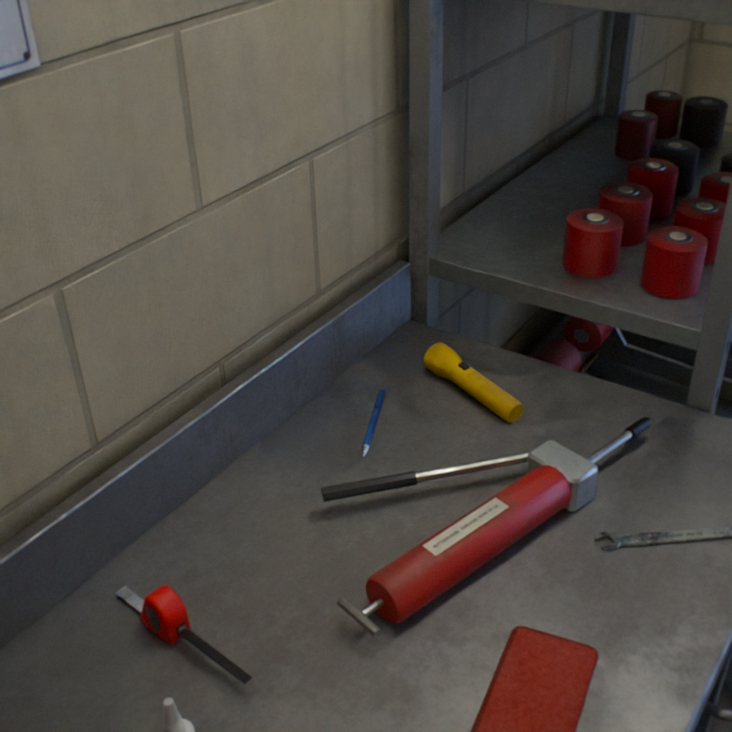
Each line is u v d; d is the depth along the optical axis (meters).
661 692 0.868
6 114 0.800
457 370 1.277
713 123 1.751
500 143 1.631
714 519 1.062
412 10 1.229
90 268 0.931
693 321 1.240
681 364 1.864
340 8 1.143
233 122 1.043
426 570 0.939
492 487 1.119
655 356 1.887
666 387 1.890
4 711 0.866
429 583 0.936
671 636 0.923
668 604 0.958
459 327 1.717
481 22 1.447
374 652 0.916
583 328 1.842
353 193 1.289
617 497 1.098
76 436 0.984
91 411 0.992
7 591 0.911
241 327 1.167
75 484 1.004
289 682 0.888
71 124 0.860
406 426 1.225
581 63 1.831
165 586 0.926
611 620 0.942
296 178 1.171
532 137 1.738
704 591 0.971
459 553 0.961
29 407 0.918
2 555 0.900
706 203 1.365
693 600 0.962
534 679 0.871
